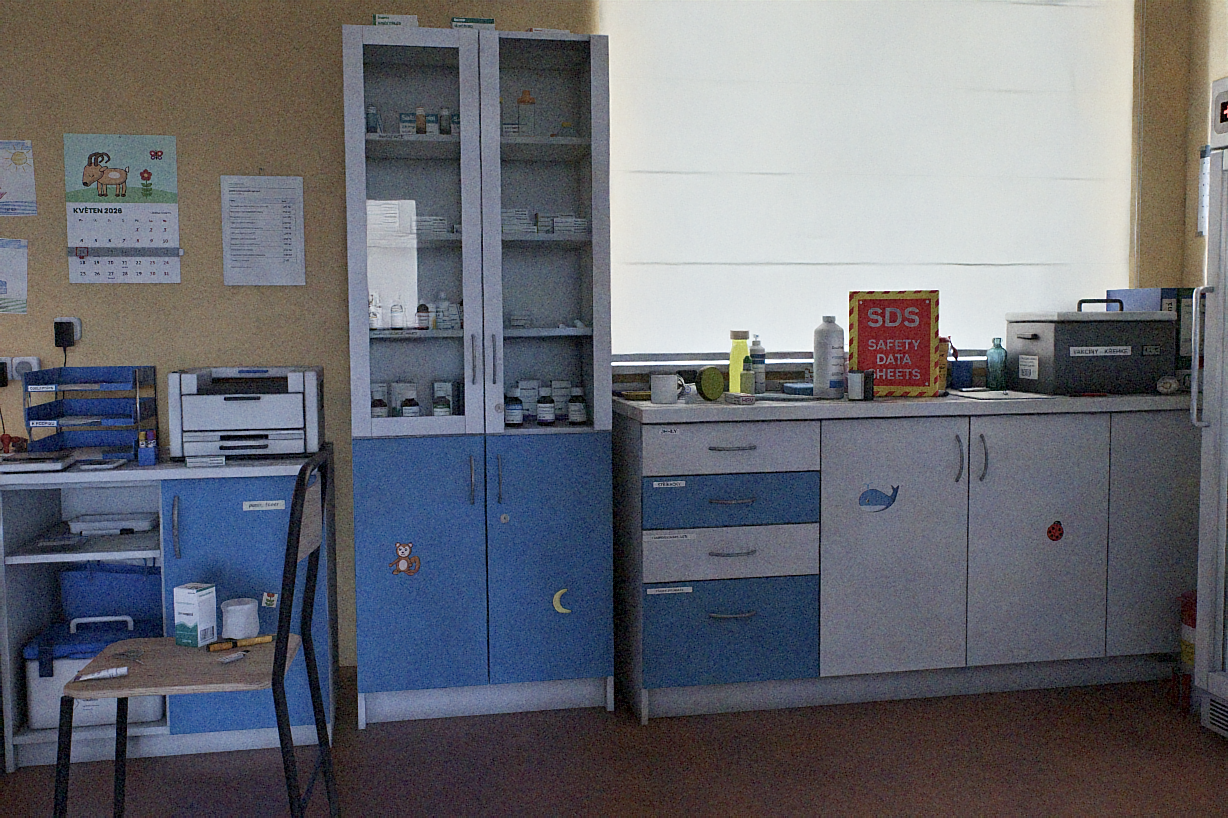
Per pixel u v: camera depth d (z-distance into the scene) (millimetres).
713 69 3625
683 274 3648
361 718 3137
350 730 3130
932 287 3813
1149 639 3422
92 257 3323
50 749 2903
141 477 2829
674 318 3652
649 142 3600
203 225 3379
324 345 3468
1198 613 3006
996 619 3321
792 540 3184
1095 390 3452
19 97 3261
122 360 3361
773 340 3720
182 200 3363
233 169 3384
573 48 3217
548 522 3181
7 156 3264
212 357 3409
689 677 3154
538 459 3164
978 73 3797
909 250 3790
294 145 3412
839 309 3756
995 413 3253
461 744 3022
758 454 3148
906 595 3261
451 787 2746
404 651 3129
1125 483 3371
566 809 2618
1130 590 3398
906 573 3257
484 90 3068
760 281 3698
